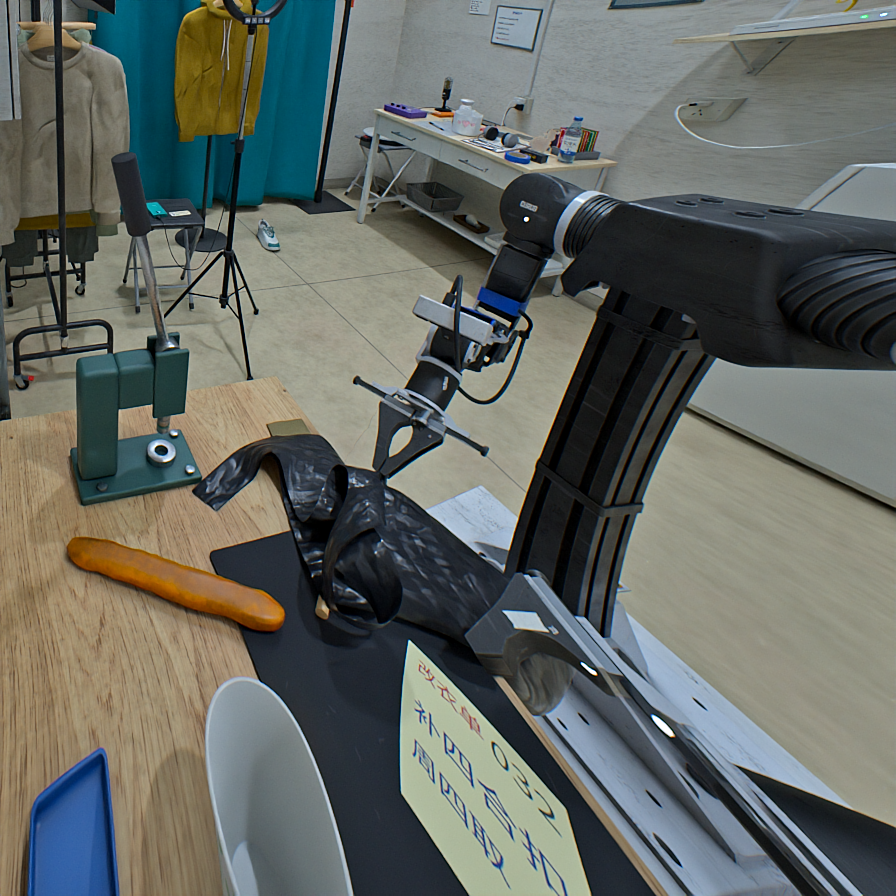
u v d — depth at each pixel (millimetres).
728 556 1619
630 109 2398
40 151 1867
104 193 1966
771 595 1571
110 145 1888
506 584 603
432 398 656
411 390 675
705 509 1717
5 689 500
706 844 817
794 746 1357
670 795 833
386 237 3346
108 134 1872
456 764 494
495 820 483
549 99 2735
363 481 624
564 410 772
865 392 1804
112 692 498
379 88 3900
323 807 391
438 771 488
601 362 724
